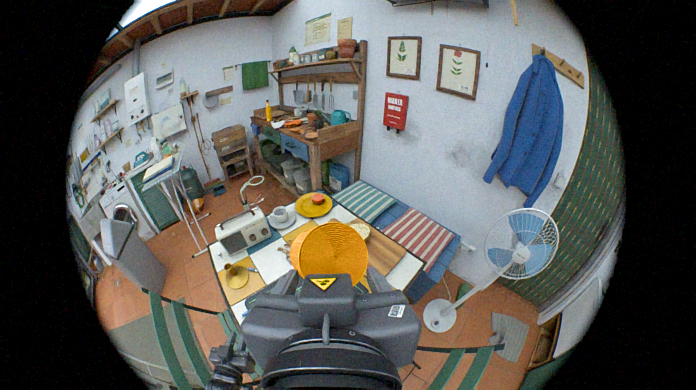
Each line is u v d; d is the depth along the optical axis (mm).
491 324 747
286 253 604
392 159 1307
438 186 1098
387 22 805
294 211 813
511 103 482
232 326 521
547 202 520
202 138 1807
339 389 62
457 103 789
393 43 857
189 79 1308
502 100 582
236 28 1355
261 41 1719
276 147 2151
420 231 978
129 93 601
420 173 1170
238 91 1909
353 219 783
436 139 984
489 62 534
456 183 988
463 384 171
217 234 512
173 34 744
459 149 894
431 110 927
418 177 1195
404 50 837
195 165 1884
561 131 312
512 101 474
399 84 999
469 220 990
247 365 198
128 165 918
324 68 1400
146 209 1101
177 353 396
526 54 336
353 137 1349
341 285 95
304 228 730
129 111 708
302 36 1392
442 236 944
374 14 822
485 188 842
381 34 886
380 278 166
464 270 1124
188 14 603
